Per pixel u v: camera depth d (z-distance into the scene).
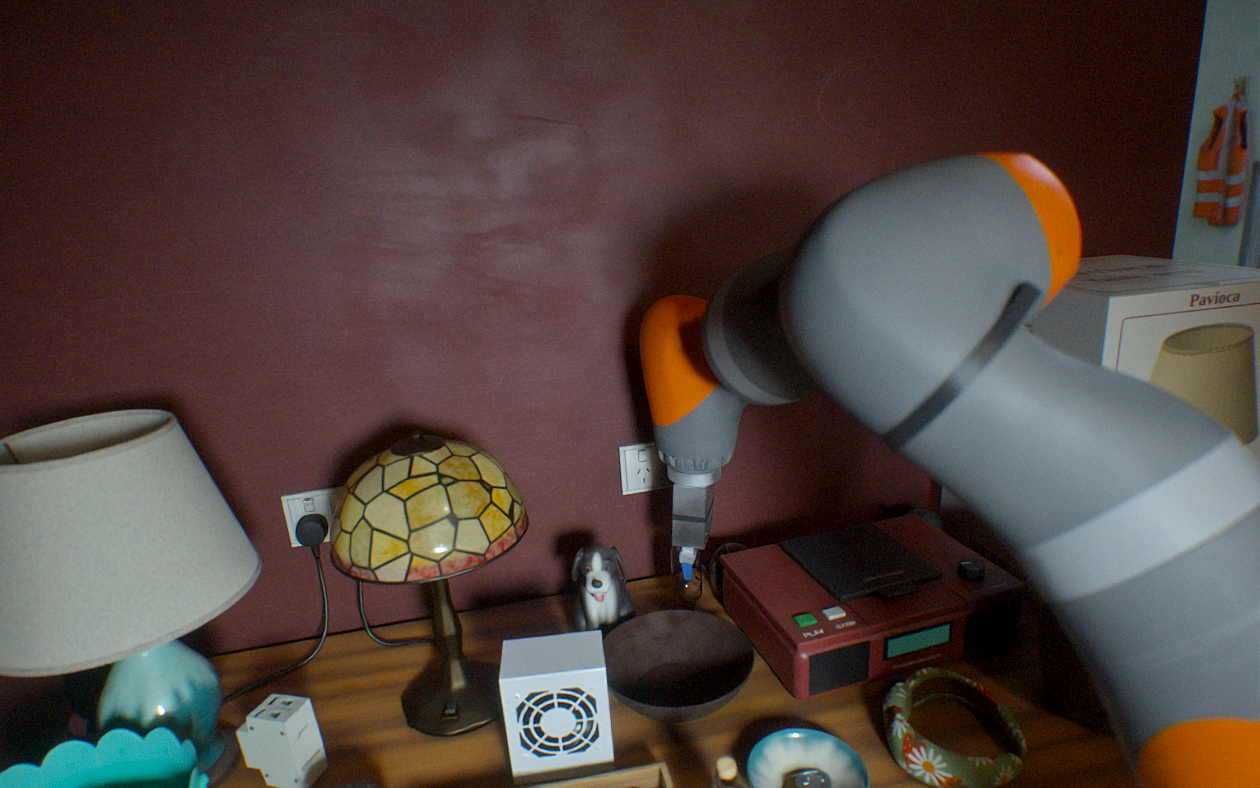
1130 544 0.372
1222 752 0.336
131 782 0.657
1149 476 0.370
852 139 0.985
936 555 0.911
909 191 0.436
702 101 0.927
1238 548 0.352
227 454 0.914
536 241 0.929
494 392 0.969
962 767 0.659
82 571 0.591
